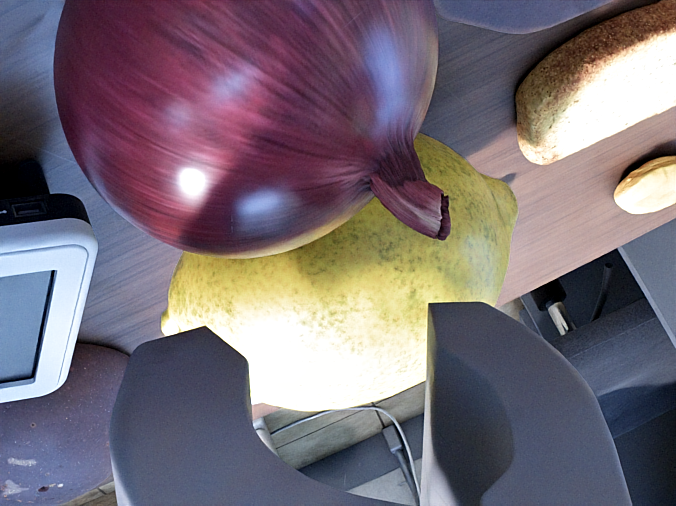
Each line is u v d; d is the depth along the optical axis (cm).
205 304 29.2
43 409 36.2
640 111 32.5
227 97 19.2
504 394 18.6
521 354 20.0
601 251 42.3
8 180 30.0
